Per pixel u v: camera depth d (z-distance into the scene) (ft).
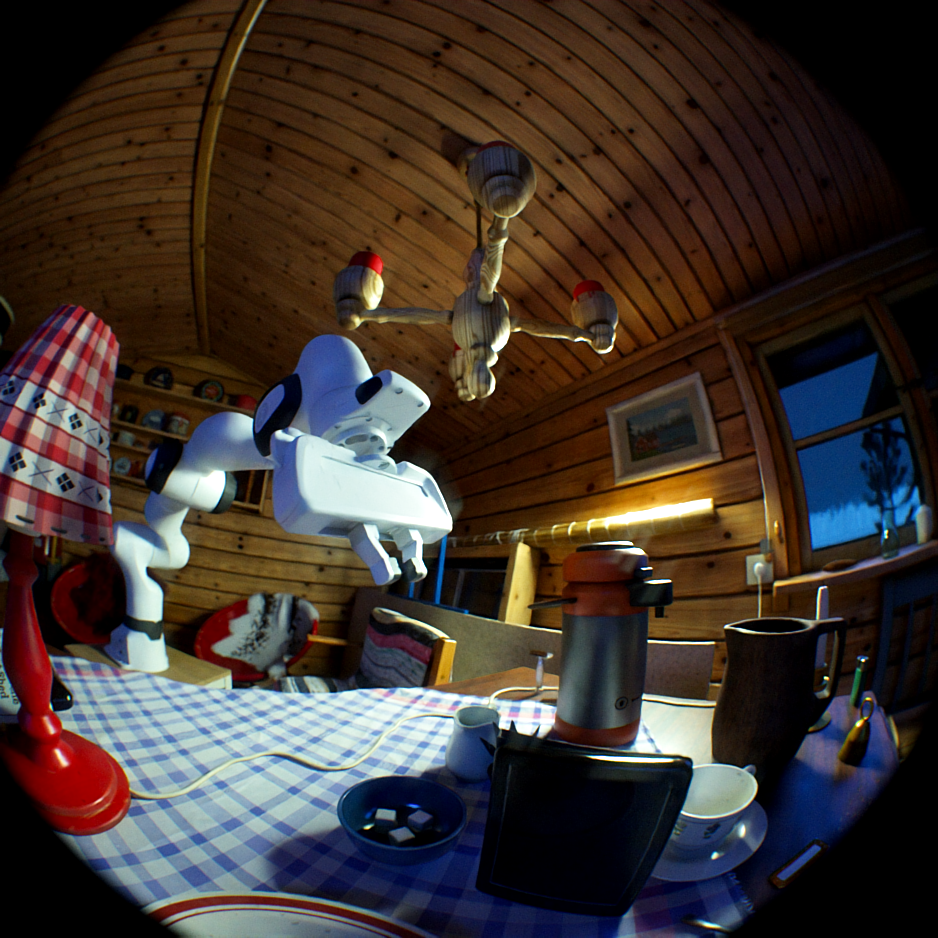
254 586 6.072
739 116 0.770
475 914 0.219
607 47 0.799
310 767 0.792
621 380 3.918
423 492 1.155
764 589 1.972
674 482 3.082
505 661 2.945
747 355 2.429
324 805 0.594
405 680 2.664
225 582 5.713
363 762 0.904
